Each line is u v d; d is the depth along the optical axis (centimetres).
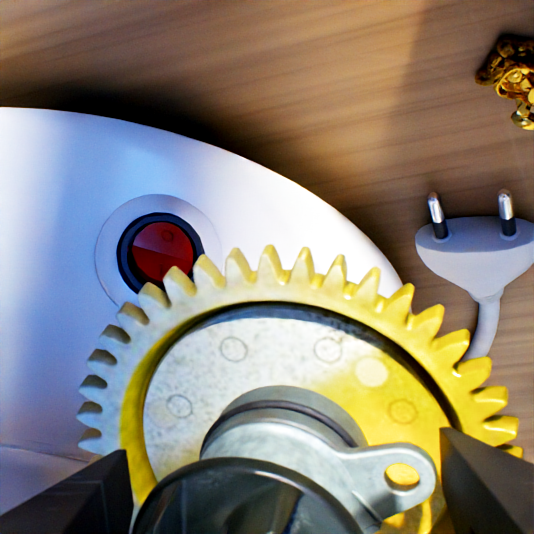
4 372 30.3
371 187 35.1
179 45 31.1
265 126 33.4
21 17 31.1
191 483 17.4
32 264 31.5
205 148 32.7
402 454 18.5
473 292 36.7
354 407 20.0
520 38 29.2
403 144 33.2
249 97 32.5
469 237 35.1
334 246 34.3
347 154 34.0
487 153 33.0
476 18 28.8
